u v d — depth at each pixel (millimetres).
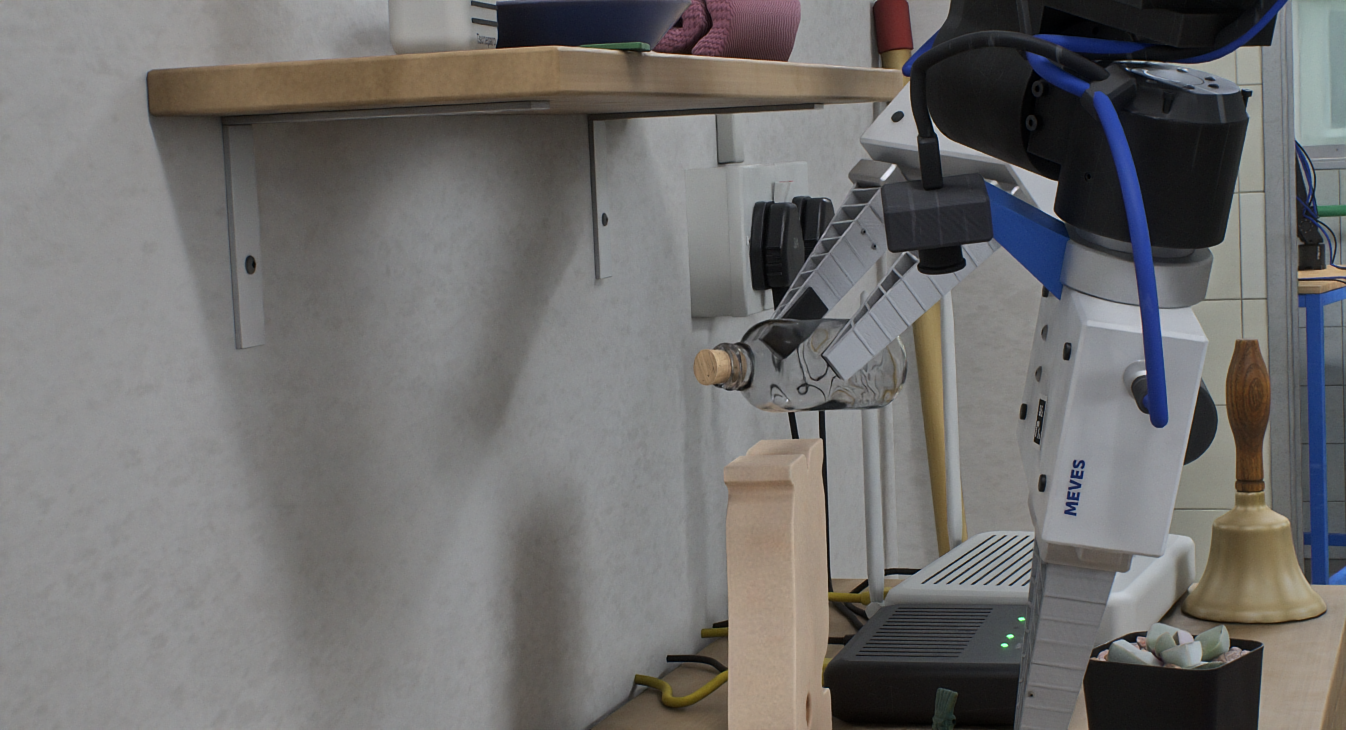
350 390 959
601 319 1238
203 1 852
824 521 1141
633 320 1286
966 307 1833
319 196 936
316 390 931
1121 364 787
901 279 1006
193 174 843
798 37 1613
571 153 1200
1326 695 1194
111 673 788
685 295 1372
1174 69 824
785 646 1052
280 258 904
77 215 773
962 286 1833
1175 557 1411
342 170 955
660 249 1331
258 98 801
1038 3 822
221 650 857
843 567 1708
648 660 1301
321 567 933
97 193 784
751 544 1055
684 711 1220
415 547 1016
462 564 1063
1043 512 812
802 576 1073
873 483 1337
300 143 921
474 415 1079
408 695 1007
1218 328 4537
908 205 810
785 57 1202
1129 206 739
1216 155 792
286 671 904
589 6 928
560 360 1182
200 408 846
